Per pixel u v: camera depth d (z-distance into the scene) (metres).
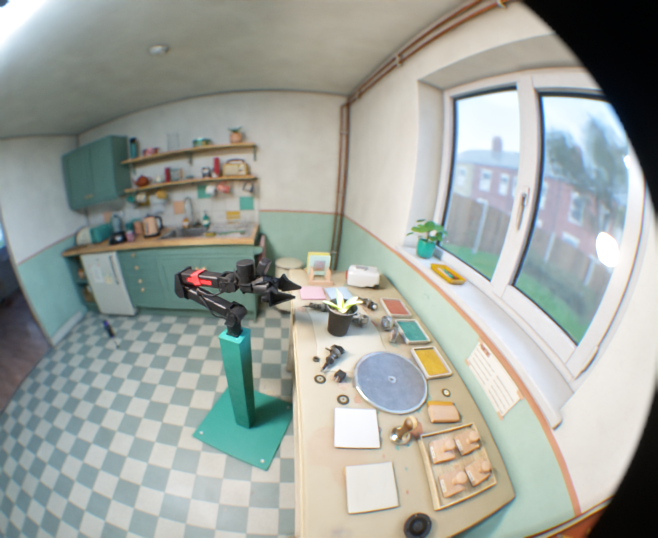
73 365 1.672
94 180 1.765
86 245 1.997
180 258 1.983
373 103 1.104
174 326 2.279
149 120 1.692
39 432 0.992
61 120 1.079
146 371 1.728
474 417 0.454
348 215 2.045
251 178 2.081
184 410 1.441
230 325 0.881
